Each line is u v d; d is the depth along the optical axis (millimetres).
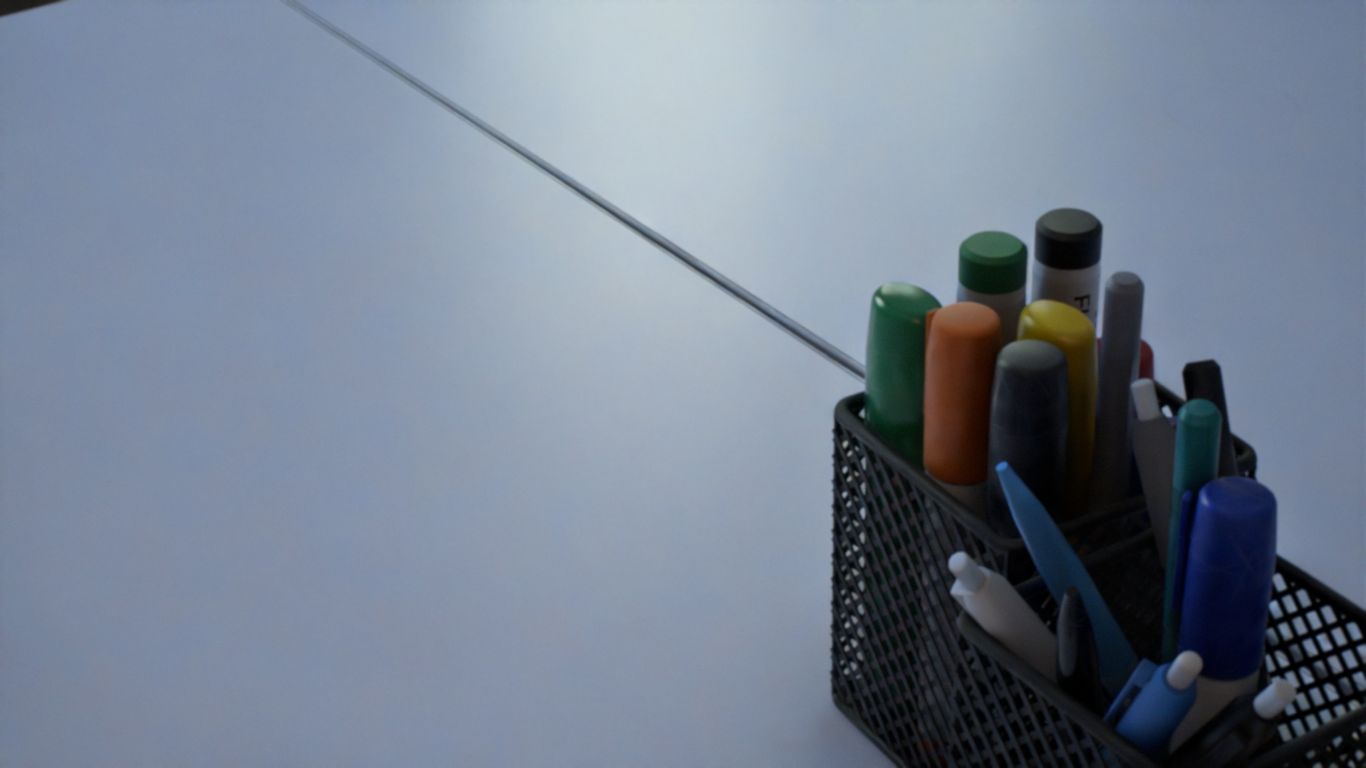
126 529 803
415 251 957
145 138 1047
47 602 770
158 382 879
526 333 903
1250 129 1036
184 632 756
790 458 830
